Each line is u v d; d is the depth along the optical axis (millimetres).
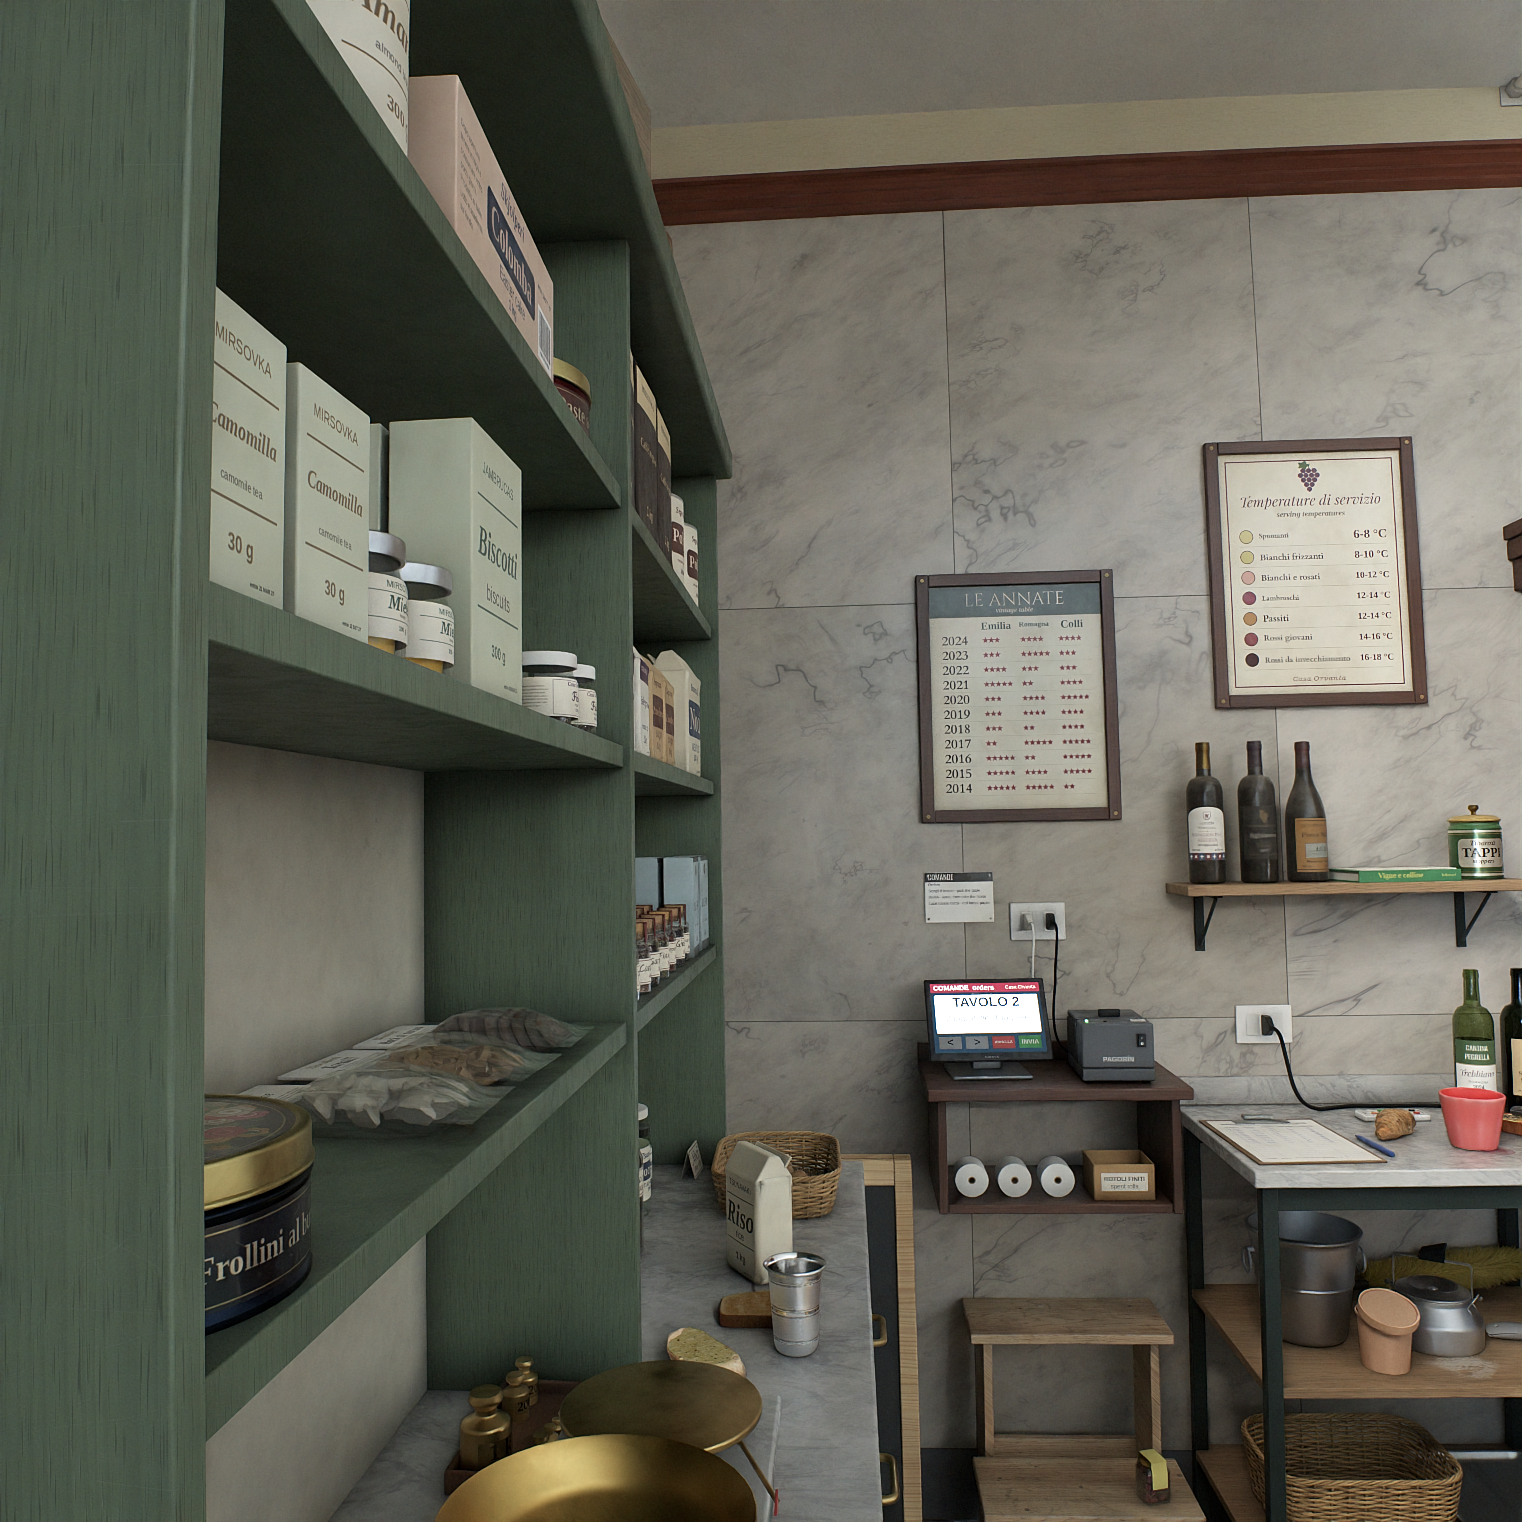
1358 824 2537
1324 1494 2078
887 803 2617
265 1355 472
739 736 2652
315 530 558
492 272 848
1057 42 2522
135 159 414
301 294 778
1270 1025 2472
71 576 406
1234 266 2633
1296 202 2631
